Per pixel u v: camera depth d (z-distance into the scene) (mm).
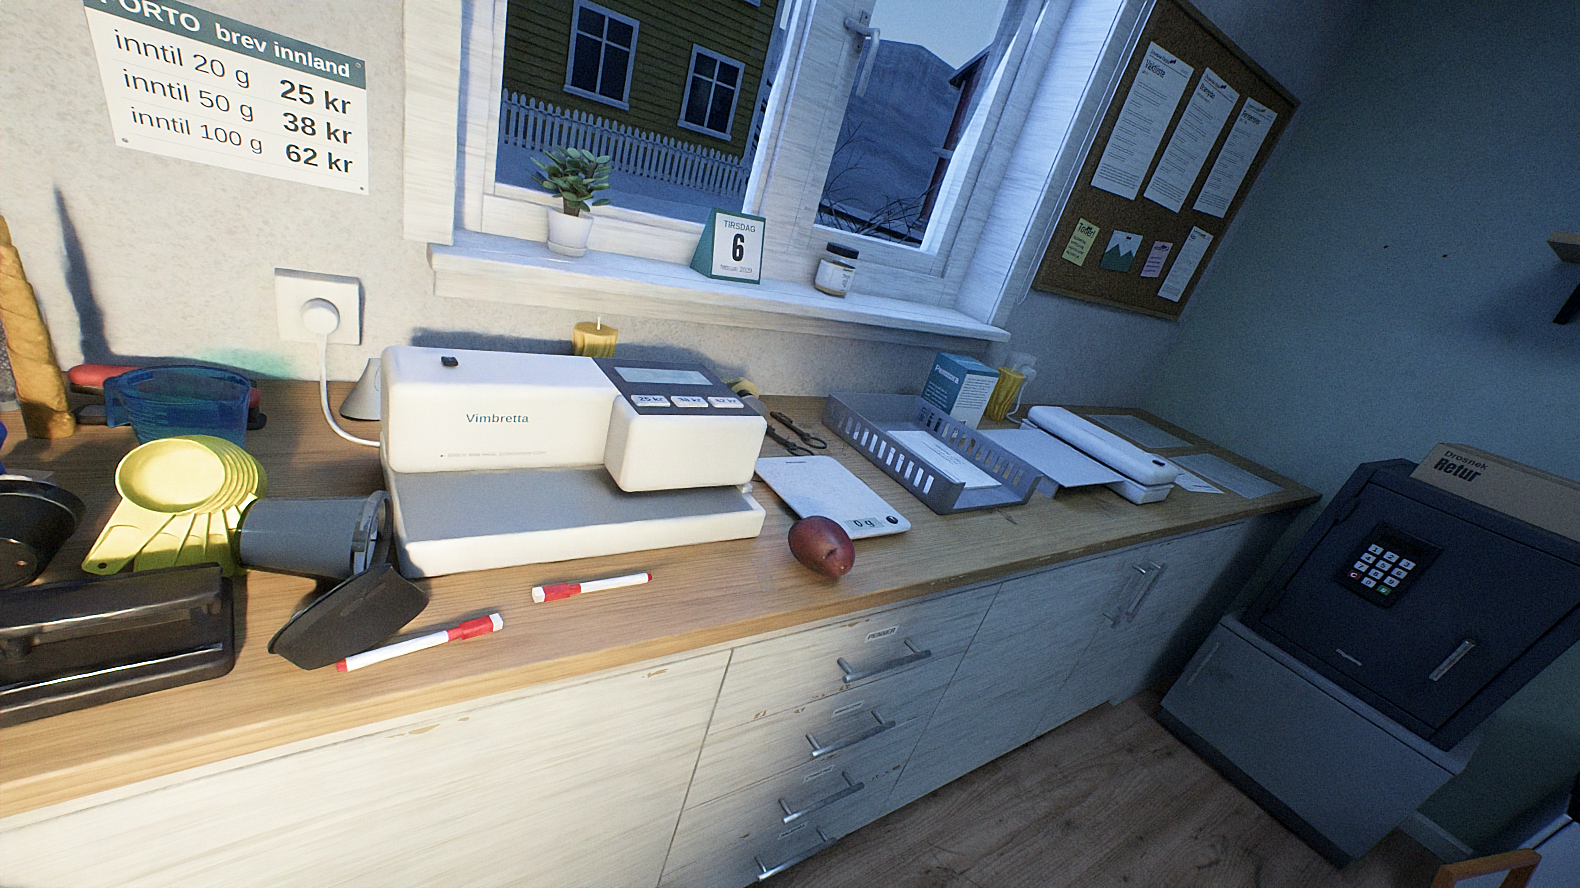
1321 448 1876
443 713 532
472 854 645
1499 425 1610
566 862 743
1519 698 1609
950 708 1154
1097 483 1270
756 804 932
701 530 754
